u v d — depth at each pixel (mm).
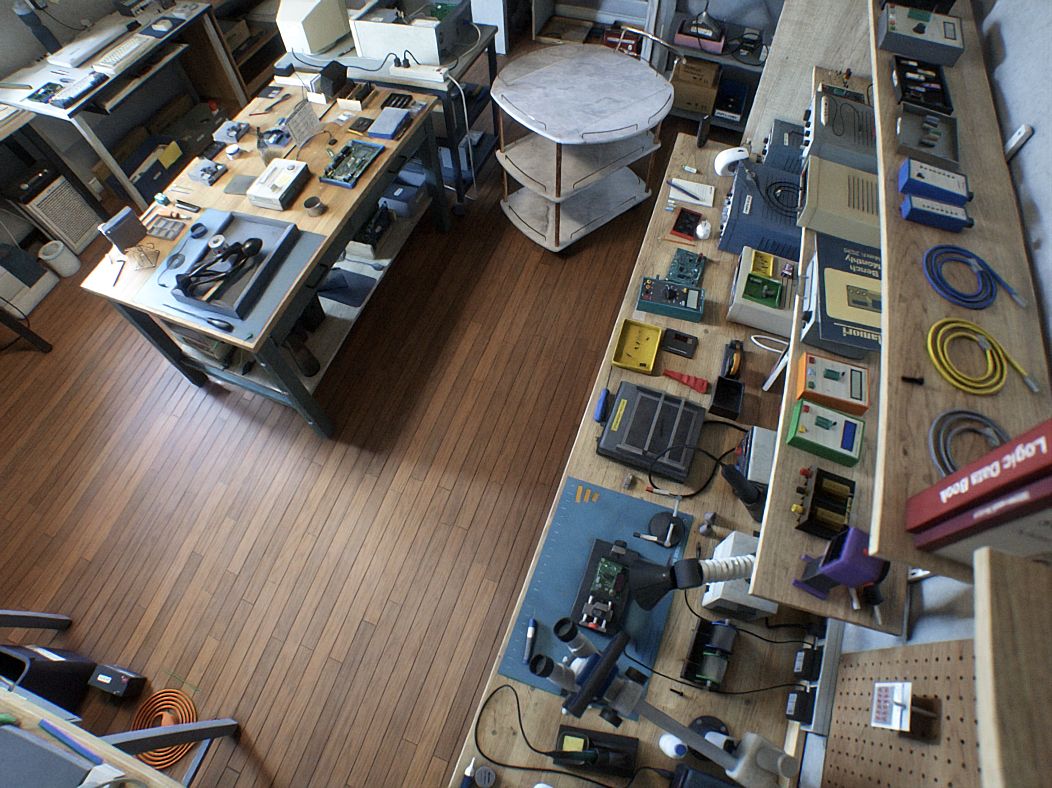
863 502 927
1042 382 658
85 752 1053
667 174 1924
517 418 2323
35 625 1738
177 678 1795
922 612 807
